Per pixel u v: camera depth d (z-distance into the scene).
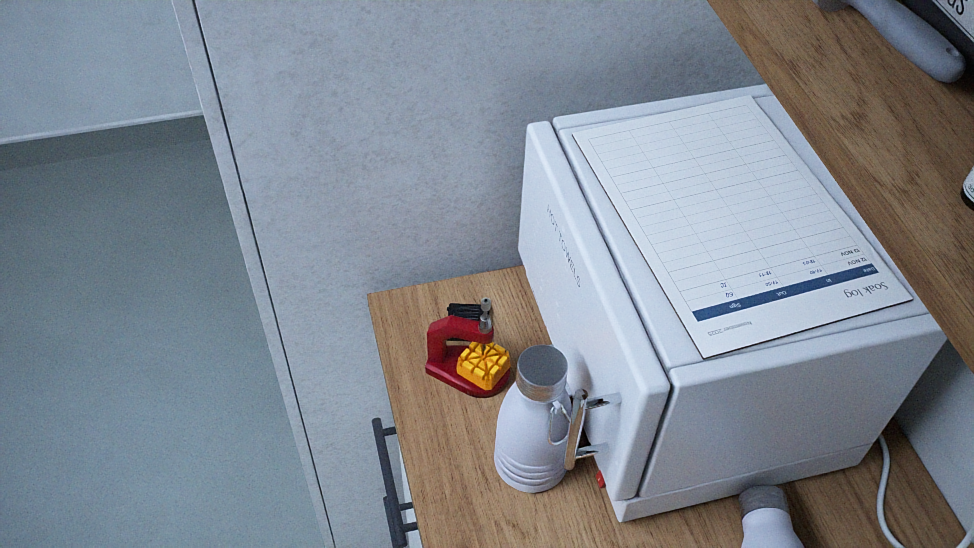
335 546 1.765
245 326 2.224
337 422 1.419
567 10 0.937
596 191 0.896
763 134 0.949
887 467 1.002
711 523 0.963
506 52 0.958
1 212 2.450
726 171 0.912
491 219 1.151
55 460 1.983
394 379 1.070
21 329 2.205
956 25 0.654
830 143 0.620
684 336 0.785
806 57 0.664
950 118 0.624
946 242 0.550
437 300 1.147
